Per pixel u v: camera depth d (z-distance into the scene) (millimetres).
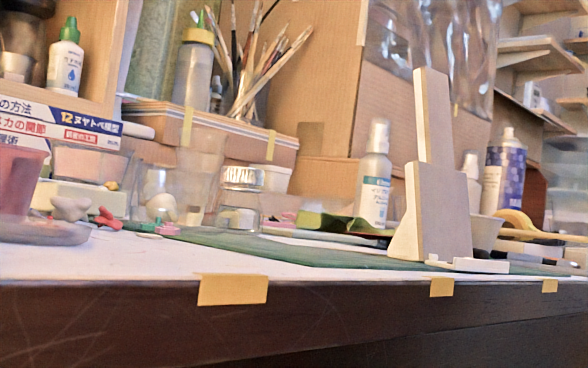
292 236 482
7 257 155
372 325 235
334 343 217
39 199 380
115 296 147
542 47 2111
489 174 1041
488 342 364
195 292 166
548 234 659
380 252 409
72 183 406
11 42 675
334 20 875
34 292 132
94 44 650
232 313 177
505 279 337
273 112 928
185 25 1118
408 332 257
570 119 2890
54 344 136
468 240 375
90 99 642
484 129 1147
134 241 264
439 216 358
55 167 455
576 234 832
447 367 324
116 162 462
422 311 265
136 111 731
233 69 851
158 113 702
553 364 462
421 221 346
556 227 852
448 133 379
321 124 867
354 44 848
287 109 911
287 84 917
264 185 750
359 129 839
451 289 284
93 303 143
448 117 382
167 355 160
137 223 355
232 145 776
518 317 354
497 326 373
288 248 325
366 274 246
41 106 566
